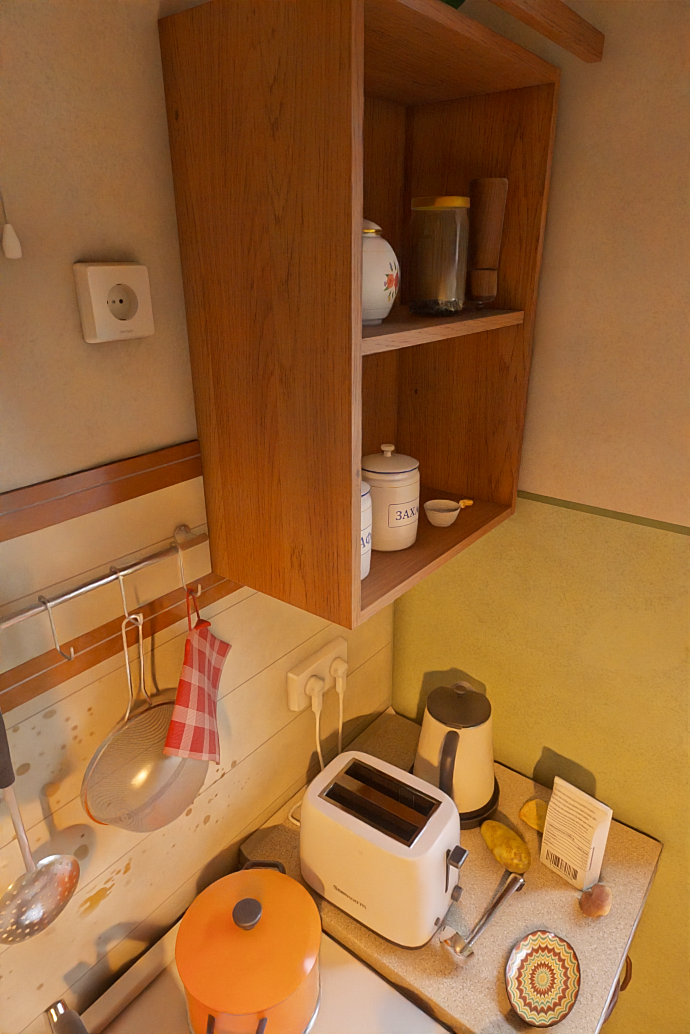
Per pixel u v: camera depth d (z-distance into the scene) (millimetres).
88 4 619
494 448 1090
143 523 804
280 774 1183
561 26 729
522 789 1260
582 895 1032
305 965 842
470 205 918
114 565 784
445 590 1296
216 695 956
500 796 1245
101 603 782
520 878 1050
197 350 796
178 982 948
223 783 1055
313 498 748
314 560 780
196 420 840
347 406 675
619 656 1104
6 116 585
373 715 1425
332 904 1028
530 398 1062
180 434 827
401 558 920
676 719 1074
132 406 761
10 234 590
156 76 690
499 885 1069
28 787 761
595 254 934
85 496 730
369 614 801
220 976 822
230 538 872
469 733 1123
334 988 938
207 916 894
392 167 1014
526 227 947
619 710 1135
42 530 699
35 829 782
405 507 915
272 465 775
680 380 915
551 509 1099
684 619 1015
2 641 692
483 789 1171
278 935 865
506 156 934
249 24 607
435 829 954
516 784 1272
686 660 1033
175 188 734
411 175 1034
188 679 816
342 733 1333
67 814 816
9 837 756
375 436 1153
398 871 915
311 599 806
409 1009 911
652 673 1076
